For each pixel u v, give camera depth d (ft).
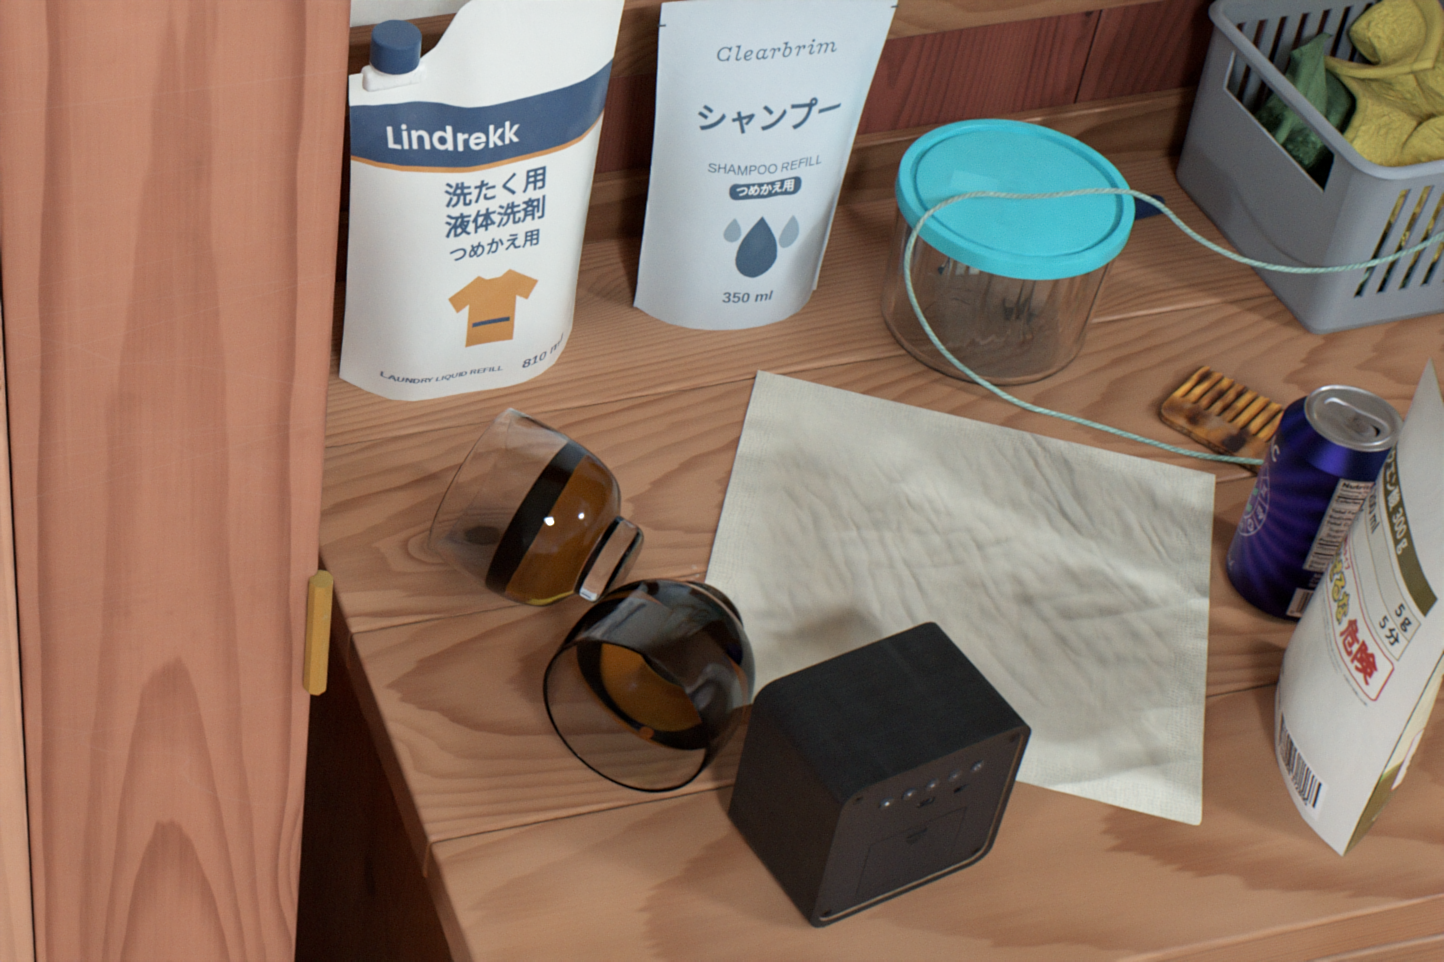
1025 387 4.690
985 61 4.986
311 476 2.973
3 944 3.420
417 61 4.261
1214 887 3.855
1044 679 4.159
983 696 3.717
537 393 4.688
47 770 3.209
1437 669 3.639
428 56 4.300
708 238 4.667
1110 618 4.259
